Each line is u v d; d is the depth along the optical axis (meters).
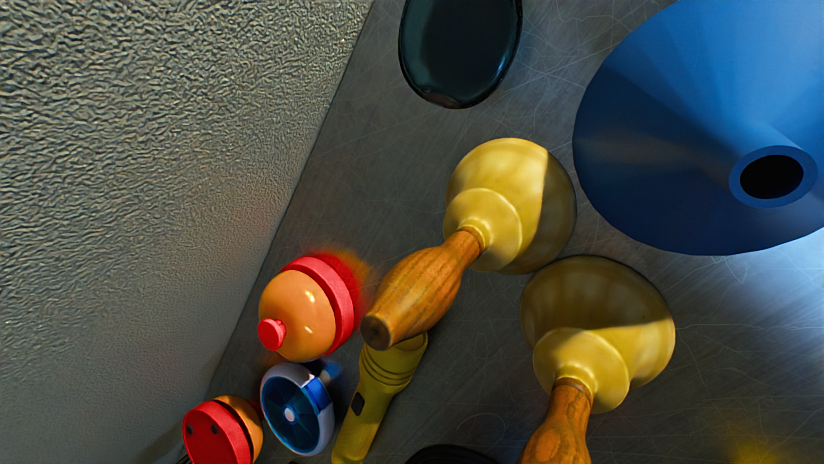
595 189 0.222
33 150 0.177
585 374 0.198
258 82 0.244
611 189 0.207
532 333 0.253
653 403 0.249
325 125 0.317
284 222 0.369
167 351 0.376
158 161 0.227
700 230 0.188
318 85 0.290
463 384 0.314
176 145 0.229
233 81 0.230
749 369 0.221
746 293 0.213
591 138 0.212
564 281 0.241
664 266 0.227
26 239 0.201
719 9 0.179
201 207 0.279
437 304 0.143
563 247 0.246
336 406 0.397
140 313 0.306
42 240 0.208
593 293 0.228
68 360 0.282
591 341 0.202
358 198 0.319
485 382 0.304
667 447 0.252
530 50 0.232
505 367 0.292
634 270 0.234
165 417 0.476
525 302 0.263
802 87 0.147
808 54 0.154
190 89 0.212
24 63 0.156
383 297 0.136
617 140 0.191
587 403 0.184
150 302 0.307
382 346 0.131
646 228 0.209
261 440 0.431
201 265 0.325
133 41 0.177
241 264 0.374
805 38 0.158
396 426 0.363
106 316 0.280
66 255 0.224
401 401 0.352
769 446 0.227
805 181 0.101
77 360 0.289
